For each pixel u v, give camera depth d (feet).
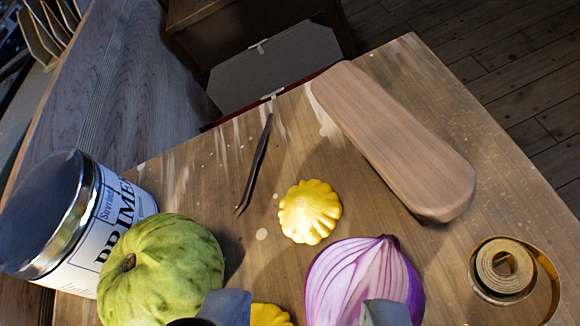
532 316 0.554
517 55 4.343
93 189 0.826
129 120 2.185
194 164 1.154
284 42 2.980
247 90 3.212
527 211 0.669
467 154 0.801
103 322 0.646
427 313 0.632
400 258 0.578
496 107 4.017
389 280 0.556
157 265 0.639
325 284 0.580
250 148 1.097
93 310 0.937
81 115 1.735
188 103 3.237
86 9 2.415
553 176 3.271
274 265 0.820
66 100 1.667
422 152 0.695
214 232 0.949
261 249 0.860
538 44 4.310
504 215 0.684
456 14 5.268
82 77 1.872
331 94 0.901
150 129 2.387
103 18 2.363
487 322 0.580
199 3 3.206
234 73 3.076
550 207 0.654
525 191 0.695
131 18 2.846
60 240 0.726
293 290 0.764
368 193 0.841
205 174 1.104
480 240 0.675
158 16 3.476
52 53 2.441
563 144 3.415
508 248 0.592
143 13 3.137
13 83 2.609
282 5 3.311
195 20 3.162
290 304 0.746
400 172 0.687
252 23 3.372
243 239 0.898
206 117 3.513
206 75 3.034
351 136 0.799
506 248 0.593
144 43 2.891
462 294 0.627
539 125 3.657
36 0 2.289
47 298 1.088
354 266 0.604
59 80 1.672
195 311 0.652
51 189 0.836
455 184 0.627
